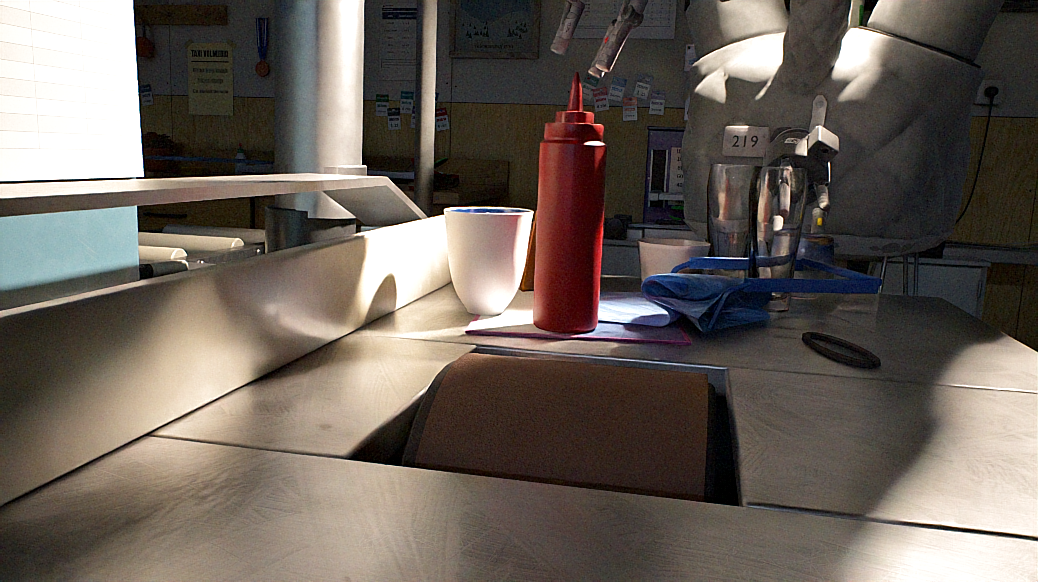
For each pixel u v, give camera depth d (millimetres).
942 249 2363
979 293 2367
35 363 339
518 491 363
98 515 325
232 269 480
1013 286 2960
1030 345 2978
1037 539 338
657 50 3091
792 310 836
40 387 342
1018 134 2882
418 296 813
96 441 377
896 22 1064
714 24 1223
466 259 713
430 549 308
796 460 414
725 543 321
